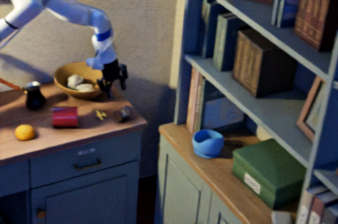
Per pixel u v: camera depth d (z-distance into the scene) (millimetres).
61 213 2984
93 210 3067
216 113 2831
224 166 2729
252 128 2924
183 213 2925
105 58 2749
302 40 2221
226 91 2551
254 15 2351
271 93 2540
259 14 2360
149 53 3368
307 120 2355
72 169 2896
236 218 2553
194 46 2765
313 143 2170
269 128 2369
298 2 2270
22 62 3056
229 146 2839
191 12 2673
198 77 2745
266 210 2533
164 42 3378
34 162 2781
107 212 3115
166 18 3311
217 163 2742
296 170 2569
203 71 2661
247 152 2640
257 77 2478
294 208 2553
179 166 2858
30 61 3073
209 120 2832
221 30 2599
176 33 3363
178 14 3307
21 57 3041
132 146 2993
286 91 2570
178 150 2821
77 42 3140
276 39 2227
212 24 2663
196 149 2760
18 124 2867
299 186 2544
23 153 2714
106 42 2719
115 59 2775
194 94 2800
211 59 2731
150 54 3374
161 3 3254
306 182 2244
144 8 3222
